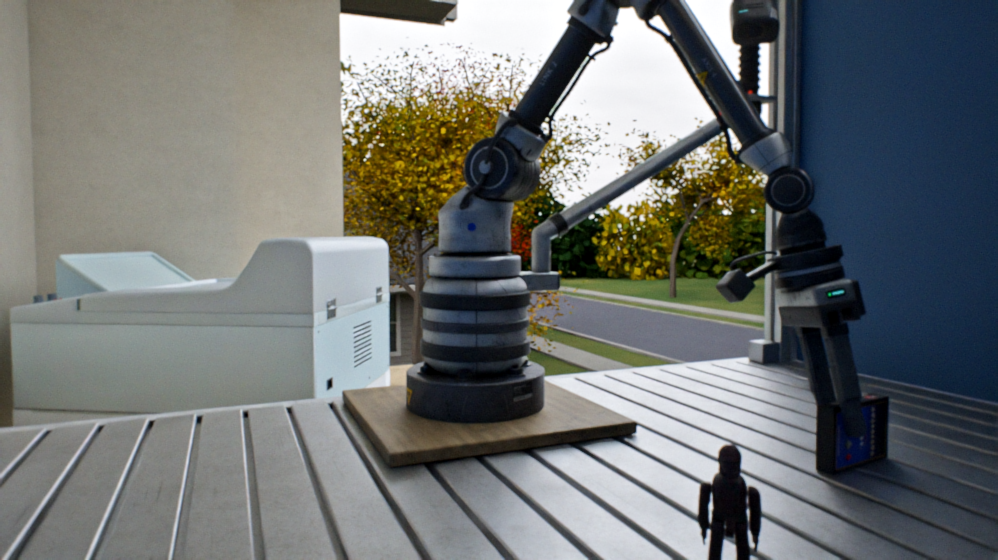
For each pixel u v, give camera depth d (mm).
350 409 857
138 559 473
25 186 2124
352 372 1855
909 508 554
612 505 563
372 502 572
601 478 626
